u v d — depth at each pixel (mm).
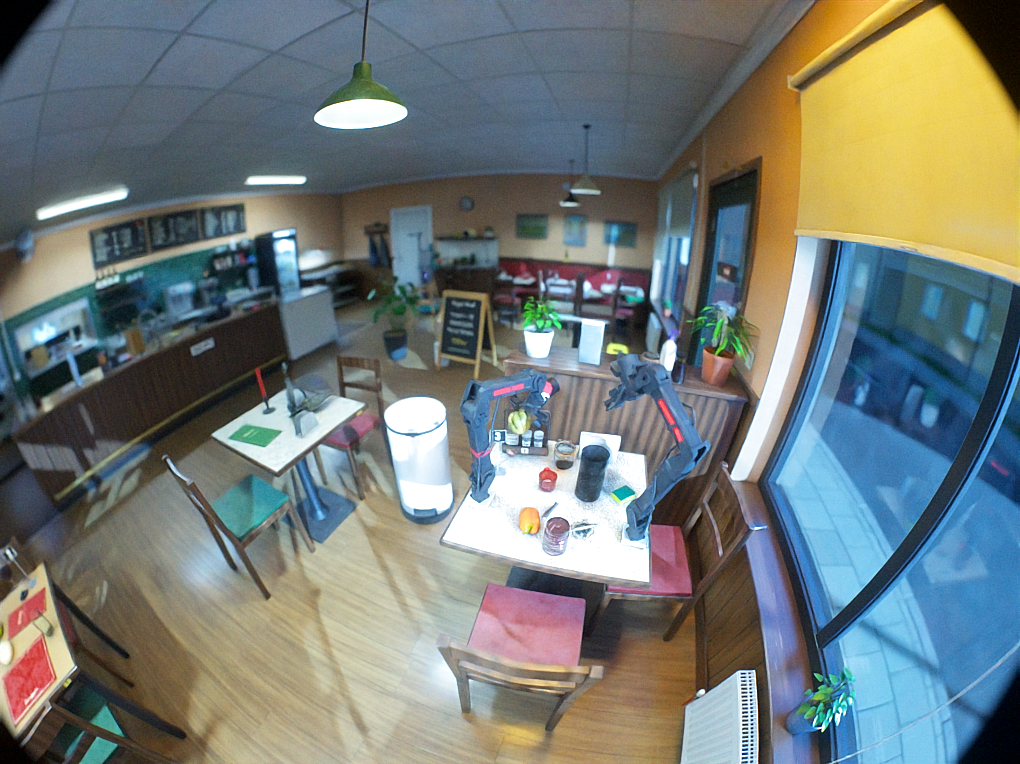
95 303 2636
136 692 652
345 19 925
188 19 473
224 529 1187
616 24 1020
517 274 6630
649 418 1586
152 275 3490
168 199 3309
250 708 868
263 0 590
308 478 1887
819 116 595
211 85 1093
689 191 2718
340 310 7218
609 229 5809
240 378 3492
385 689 1111
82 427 1659
